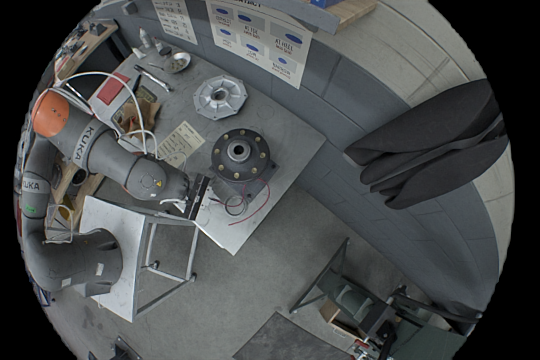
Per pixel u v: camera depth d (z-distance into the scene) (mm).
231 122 762
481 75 127
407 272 1355
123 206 942
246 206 700
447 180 363
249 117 766
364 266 1483
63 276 313
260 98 783
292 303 1433
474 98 165
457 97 211
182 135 752
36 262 216
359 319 586
